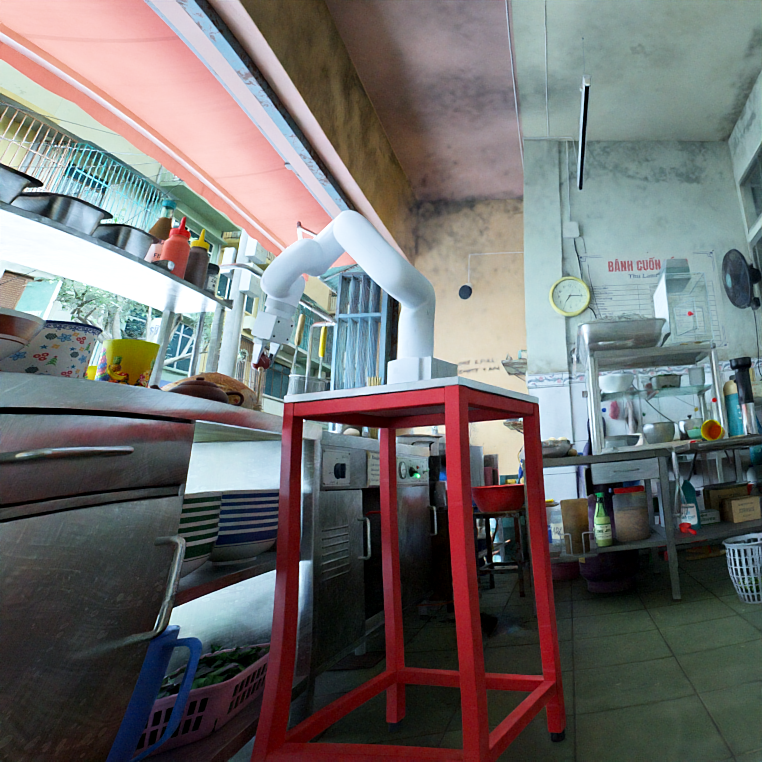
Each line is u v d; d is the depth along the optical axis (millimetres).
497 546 2996
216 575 793
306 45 2396
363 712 1077
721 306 3957
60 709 531
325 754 716
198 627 967
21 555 492
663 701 1075
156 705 754
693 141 4470
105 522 564
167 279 1007
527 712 825
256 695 868
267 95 2235
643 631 1634
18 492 488
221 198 3210
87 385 546
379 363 4055
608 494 2430
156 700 758
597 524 2068
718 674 1192
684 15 3120
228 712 800
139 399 614
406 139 3925
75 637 538
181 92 2349
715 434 2072
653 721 976
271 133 2586
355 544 1365
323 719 831
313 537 1061
